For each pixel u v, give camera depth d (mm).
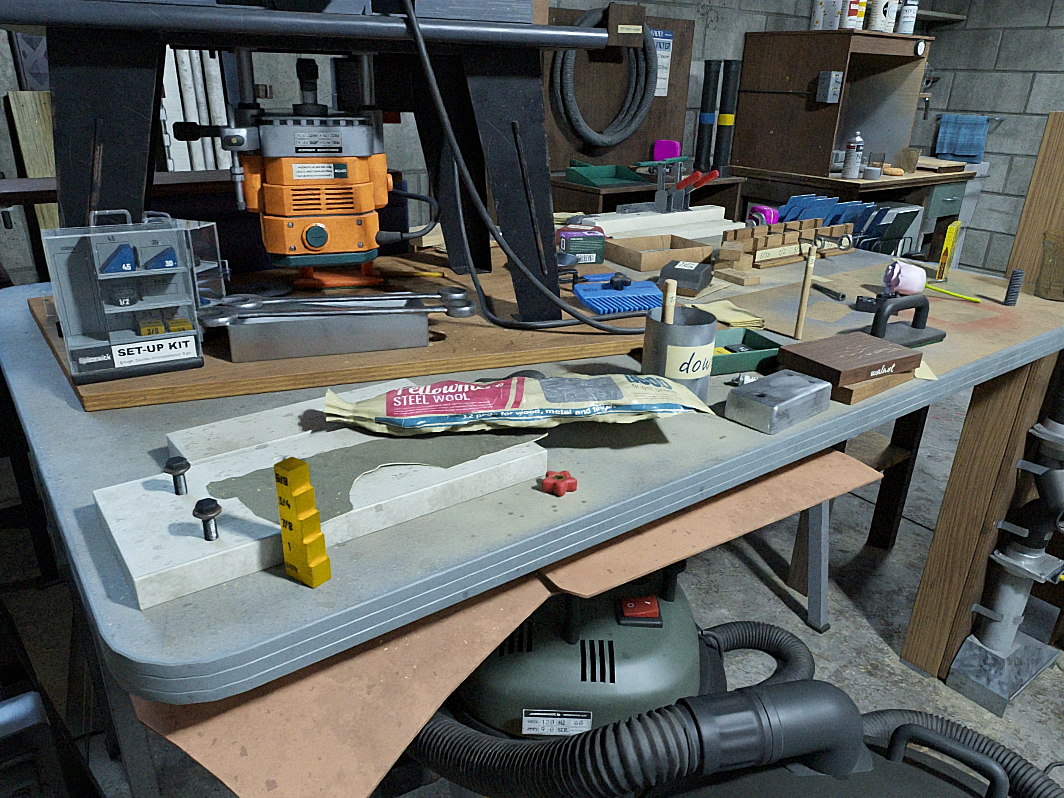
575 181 2932
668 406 696
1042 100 3968
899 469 2158
